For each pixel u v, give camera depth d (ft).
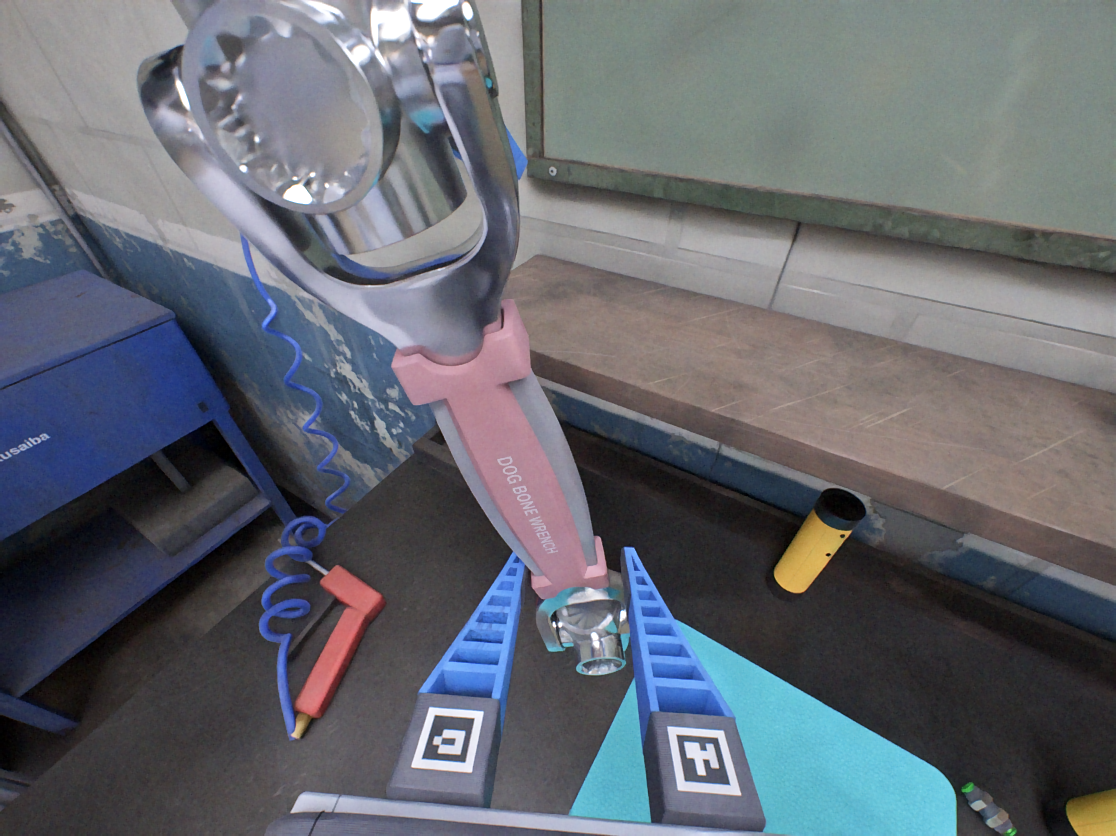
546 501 0.432
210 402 3.802
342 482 4.388
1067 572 1.336
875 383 1.064
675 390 1.044
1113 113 0.792
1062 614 1.418
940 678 1.461
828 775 1.262
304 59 0.183
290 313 2.917
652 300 1.374
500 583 0.534
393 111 0.201
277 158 0.206
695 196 1.215
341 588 1.608
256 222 0.243
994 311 1.073
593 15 1.104
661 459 1.941
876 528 1.588
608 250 1.500
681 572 1.740
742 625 1.589
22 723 3.838
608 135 1.247
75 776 1.271
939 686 1.443
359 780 1.266
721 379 1.076
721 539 1.850
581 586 0.564
